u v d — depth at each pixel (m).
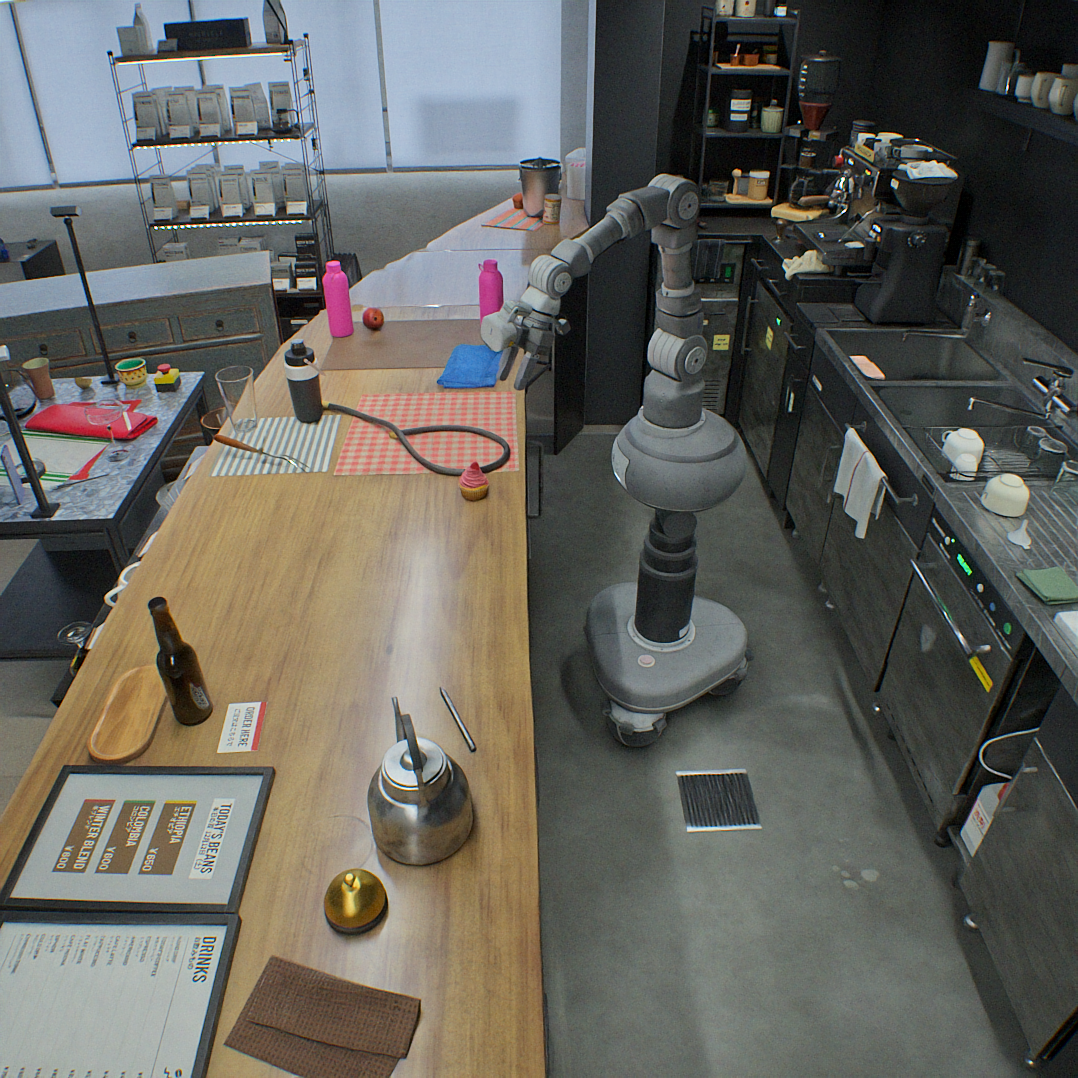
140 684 1.360
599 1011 1.850
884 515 2.374
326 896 1.034
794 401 3.143
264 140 3.902
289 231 4.612
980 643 1.870
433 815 1.067
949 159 2.818
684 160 3.875
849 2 3.492
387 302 2.805
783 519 3.425
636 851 2.190
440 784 1.077
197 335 3.331
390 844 1.091
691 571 2.304
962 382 2.535
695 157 3.868
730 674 2.453
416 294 2.865
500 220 3.597
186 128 3.904
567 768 2.414
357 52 4.044
